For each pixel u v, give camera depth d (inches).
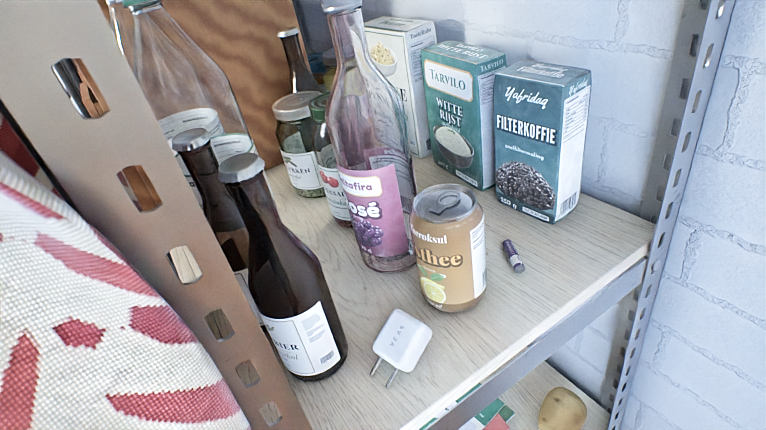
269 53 26.14
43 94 5.25
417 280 18.39
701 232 17.67
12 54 4.96
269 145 28.56
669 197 16.55
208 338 7.98
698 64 13.51
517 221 20.31
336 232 22.16
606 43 17.51
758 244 16.05
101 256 5.63
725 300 18.09
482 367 14.60
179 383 6.81
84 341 6.09
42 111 5.32
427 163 26.12
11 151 11.68
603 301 17.50
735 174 15.66
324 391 14.92
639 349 22.54
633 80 17.25
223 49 24.70
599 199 21.25
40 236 5.48
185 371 6.84
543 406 26.54
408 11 27.26
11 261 5.65
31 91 5.18
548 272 17.44
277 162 29.36
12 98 5.12
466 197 14.98
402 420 13.60
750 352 18.18
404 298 17.70
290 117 22.40
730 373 19.42
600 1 16.97
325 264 20.30
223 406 7.46
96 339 6.14
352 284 18.90
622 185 19.81
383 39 24.02
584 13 17.73
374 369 14.99
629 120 18.14
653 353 22.73
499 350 14.98
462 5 23.19
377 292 18.24
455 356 15.10
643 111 17.47
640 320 20.70
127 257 6.59
